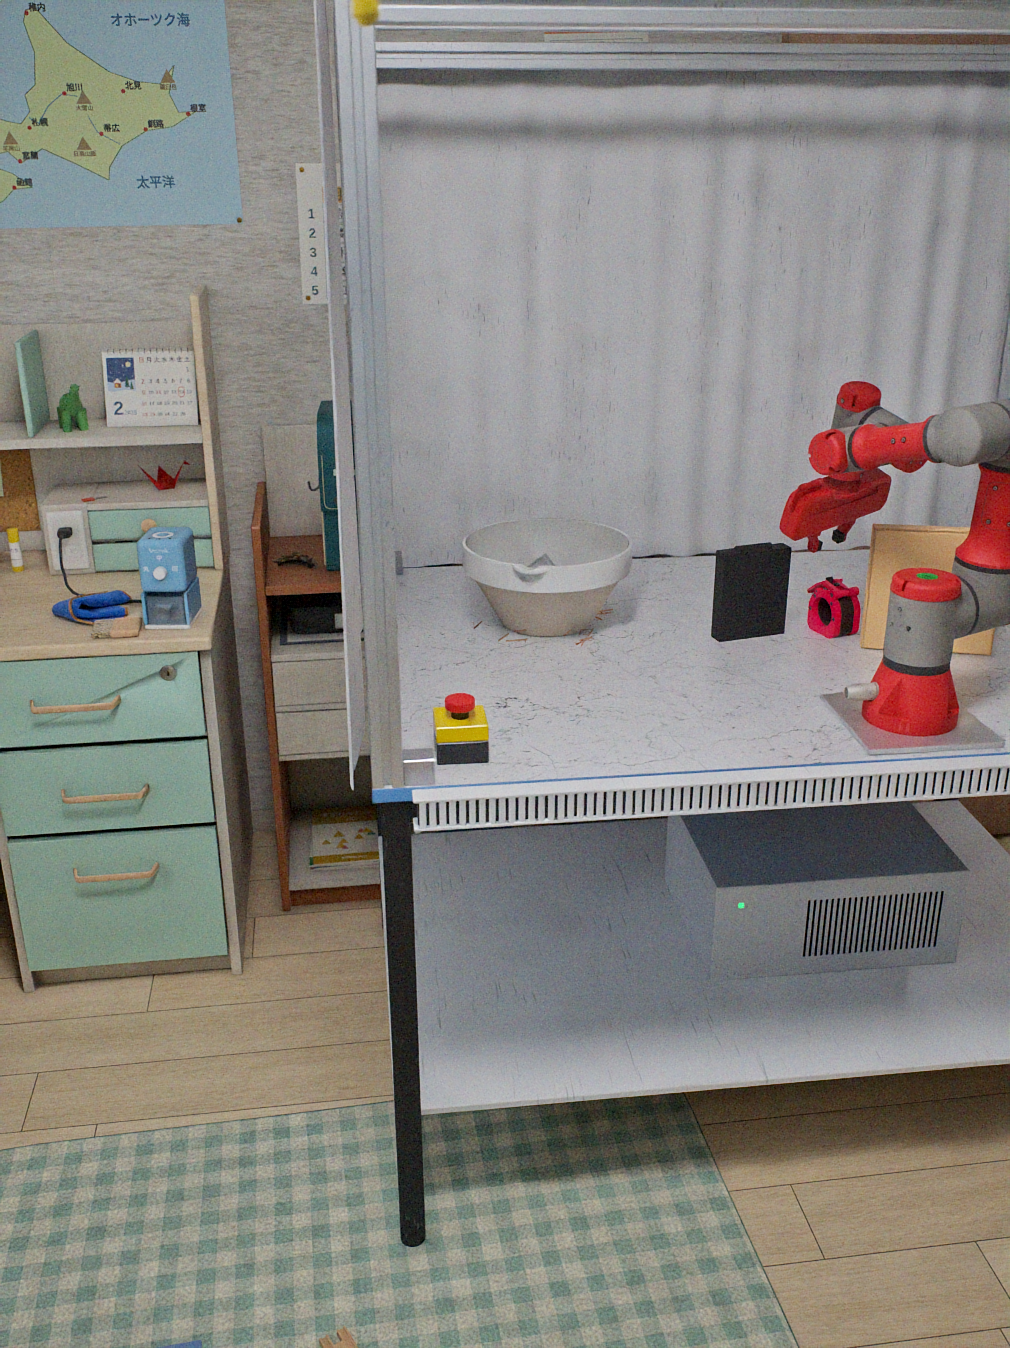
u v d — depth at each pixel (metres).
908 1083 2.261
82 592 2.489
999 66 2.195
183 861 2.428
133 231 2.553
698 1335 1.780
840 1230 1.956
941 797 1.683
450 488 2.420
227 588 2.742
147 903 2.451
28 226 2.522
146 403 2.573
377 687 1.560
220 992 2.509
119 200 2.527
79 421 2.537
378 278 1.379
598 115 2.204
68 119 2.461
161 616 2.303
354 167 1.334
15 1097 2.235
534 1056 1.980
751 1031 2.034
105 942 2.470
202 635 2.269
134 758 2.334
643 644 2.074
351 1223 1.966
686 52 2.127
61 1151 2.109
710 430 2.443
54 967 2.476
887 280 2.373
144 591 2.282
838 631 2.083
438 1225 1.962
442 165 2.202
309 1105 2.214
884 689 1.745
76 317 2.599
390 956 1.722
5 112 2.441
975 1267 1.891
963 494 2.553
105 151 2.491
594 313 2.335
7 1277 1.875
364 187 1.351
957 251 2.359
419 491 2.402
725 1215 1.979
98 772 2.334
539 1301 1.833
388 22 1.287
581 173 2.233
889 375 2.443
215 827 2.420
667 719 1.805
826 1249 1.923
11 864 2.380
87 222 2.534
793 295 2.347
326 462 2.470
